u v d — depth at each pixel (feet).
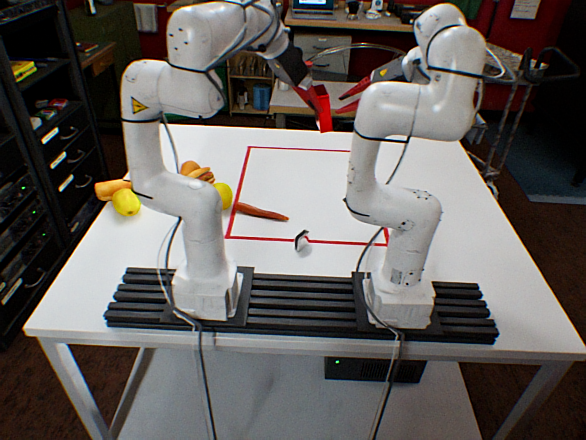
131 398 4.666
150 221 3.956
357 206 2.515
